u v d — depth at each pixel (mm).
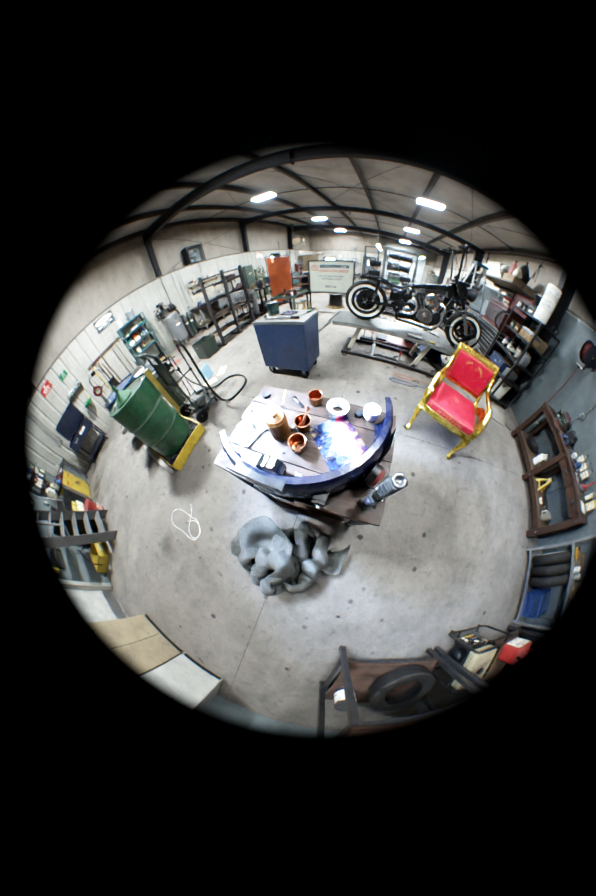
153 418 1113
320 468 729
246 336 3217
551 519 660
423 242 3628
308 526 1287
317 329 1887
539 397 1229
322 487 505
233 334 3403
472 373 1193
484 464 1484
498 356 1729
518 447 1560
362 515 619
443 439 1690
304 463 743
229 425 1864
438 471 1494
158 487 1426
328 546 1140
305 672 517
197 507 1348
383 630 758
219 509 1354
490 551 954
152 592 734
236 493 1443
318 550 1059
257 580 877
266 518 1152
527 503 1096
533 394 1376
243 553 928
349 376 2249
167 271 1918
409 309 1662
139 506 1265
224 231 2384
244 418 887
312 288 3376
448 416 1260
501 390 1822
